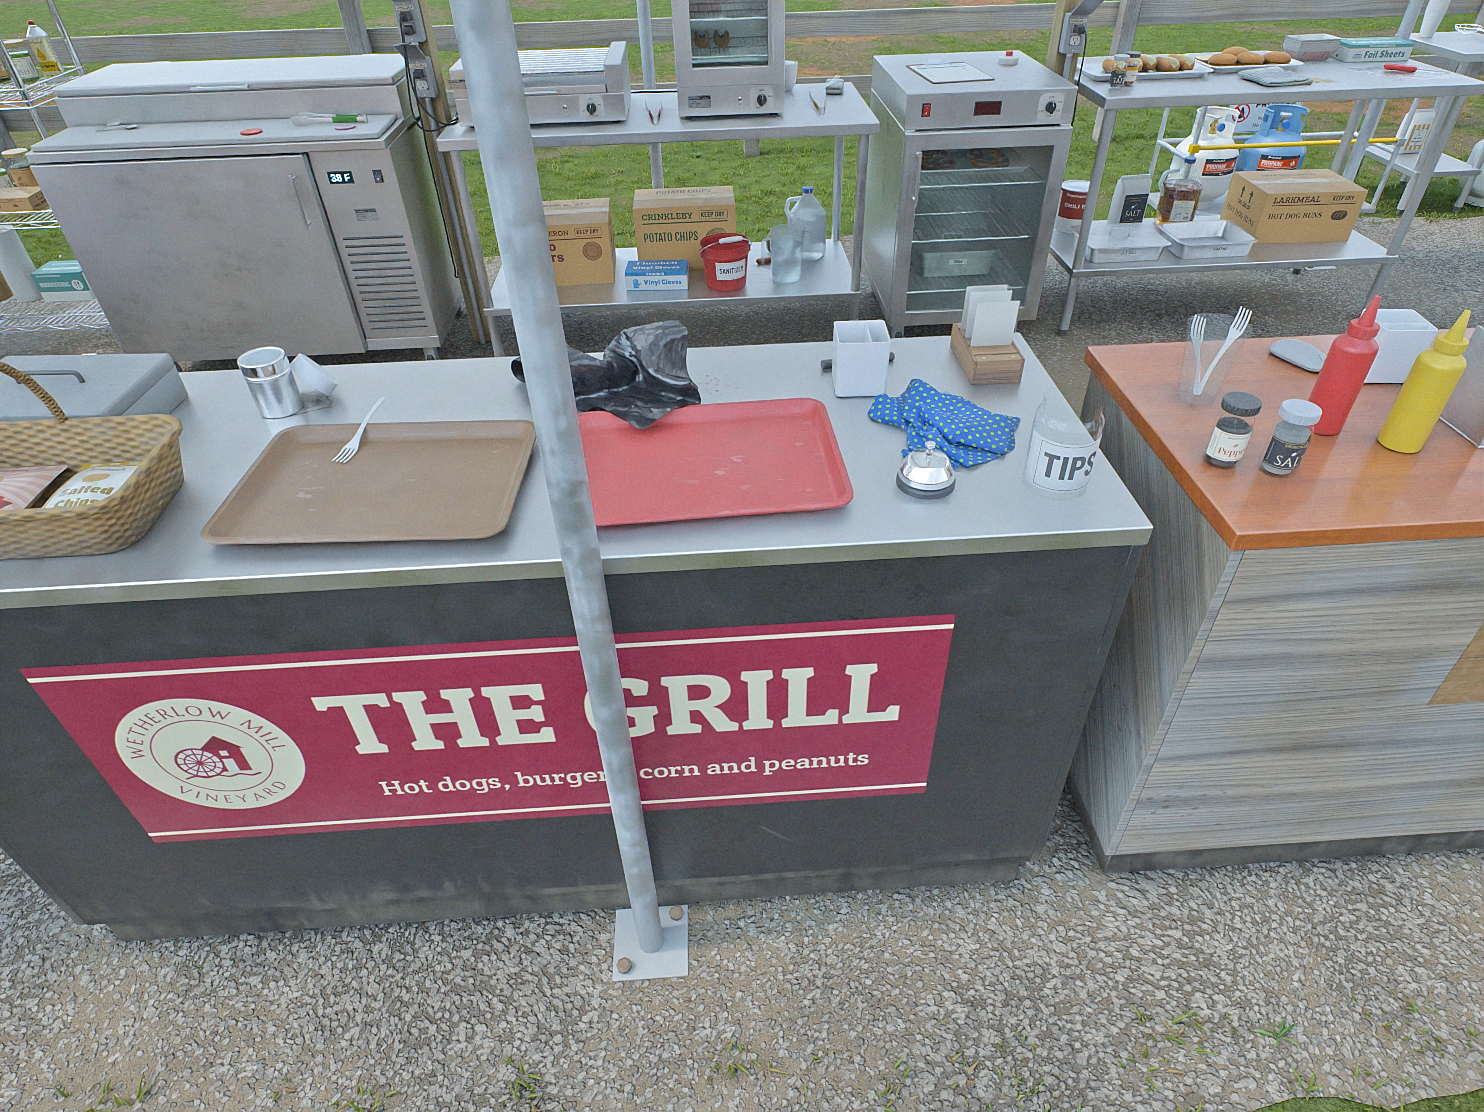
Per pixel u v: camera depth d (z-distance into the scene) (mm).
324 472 1316
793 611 1235
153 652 1210
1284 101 3083
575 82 3113
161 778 1375
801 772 1465
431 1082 1493
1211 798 1588
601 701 1210
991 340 1495
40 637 1181
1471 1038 1511
